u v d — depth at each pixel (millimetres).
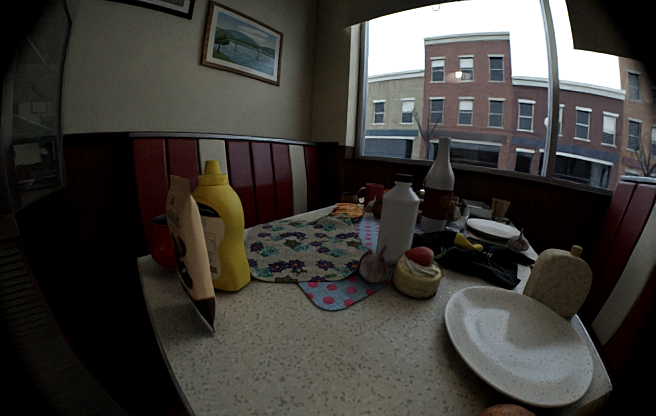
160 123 691
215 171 241
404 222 325
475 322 199
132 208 665
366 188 802
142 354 657
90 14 313
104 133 511
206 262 176
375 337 201
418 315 233
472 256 341
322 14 1176
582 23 305
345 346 189
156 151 623
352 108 1263
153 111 653
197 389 121
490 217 638
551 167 672
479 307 222
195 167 753
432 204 512
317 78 1323
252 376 146
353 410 121
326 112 1330
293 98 1253
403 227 328
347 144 1298
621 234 317
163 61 617
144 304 733
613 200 390
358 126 1336
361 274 306
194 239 161
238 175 918
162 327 177
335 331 210
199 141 762
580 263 162
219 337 183
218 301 240
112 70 471
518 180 712
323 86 1304
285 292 276
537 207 669
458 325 191
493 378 115
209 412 104
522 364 126
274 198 1109
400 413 115
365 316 235
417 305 253
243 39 857
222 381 135
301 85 1279
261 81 1035
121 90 525
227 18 748
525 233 717
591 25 280
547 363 116
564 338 131
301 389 139
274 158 1090
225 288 258
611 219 385
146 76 585
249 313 227
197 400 111
